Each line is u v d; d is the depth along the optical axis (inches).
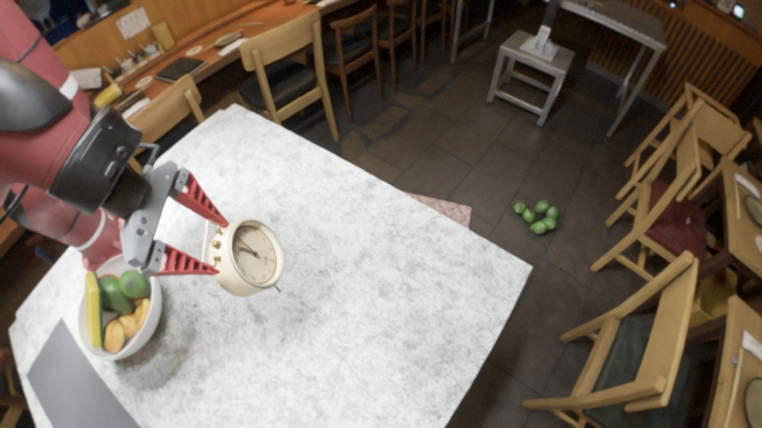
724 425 16.24
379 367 21.56
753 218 28.27
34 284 38.43
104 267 21.74
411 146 72.60
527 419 41.32
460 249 26.75
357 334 22.90
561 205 63.40
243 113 37.73
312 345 22.39
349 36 71.12
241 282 14.67
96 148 7.93
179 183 12.73
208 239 27.37
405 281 25.23
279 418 19.34
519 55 65.51
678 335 18.79
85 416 17.27
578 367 45.16
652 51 76.42
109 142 8.27
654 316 48.80
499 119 78.67
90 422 17.08
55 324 21.53
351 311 23.88
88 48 36.23
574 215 61.97
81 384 18.74
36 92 5.72
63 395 17.85
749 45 50.71
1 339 33.42
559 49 68.13
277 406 19.81
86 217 22.31
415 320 23.48
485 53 99.60
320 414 19.64
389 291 24.77
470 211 62.27
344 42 69.14
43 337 20.58
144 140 36.34
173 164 12.47
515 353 47.27
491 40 106.20
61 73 13.32
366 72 91.15
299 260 26.26
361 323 23.37
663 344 20.42
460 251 26.64
